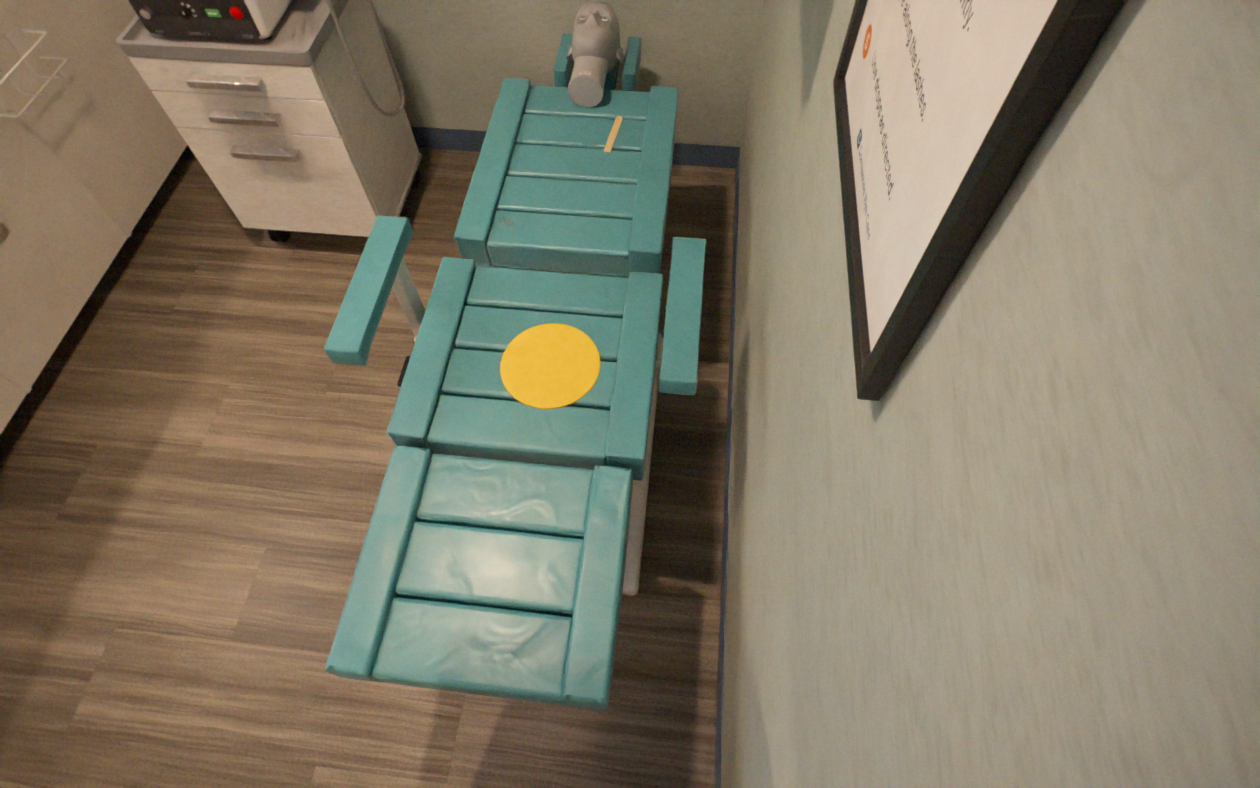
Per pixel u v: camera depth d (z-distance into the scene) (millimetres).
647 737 1622
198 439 2055
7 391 1972
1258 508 212
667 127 1876
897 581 519
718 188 2564
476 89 2454
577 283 1621
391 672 1187
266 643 1748
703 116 2442
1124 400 278
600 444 1401
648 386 1450
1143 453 265
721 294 2304
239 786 1585
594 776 1582
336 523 1911
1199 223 246
